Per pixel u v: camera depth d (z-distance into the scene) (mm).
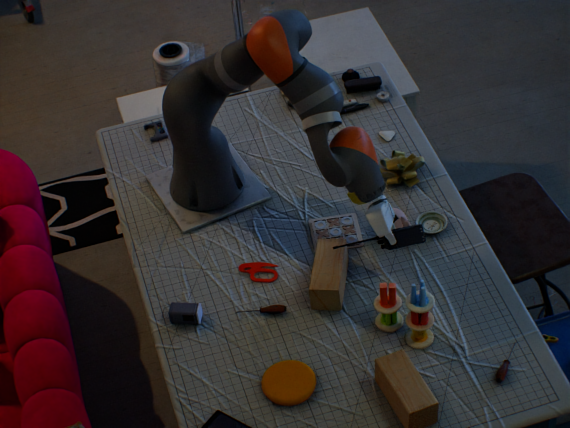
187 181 3921
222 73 3592
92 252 5224
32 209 4534
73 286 5090
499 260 4018
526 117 5622
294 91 3460
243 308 3664
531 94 5737
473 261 3724
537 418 3294
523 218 4146
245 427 3327
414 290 3379
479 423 3297
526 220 4138
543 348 3462
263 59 3423
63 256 5220
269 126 4252
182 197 3961
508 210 4179
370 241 3819
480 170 5392
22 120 5907
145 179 4109
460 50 6019
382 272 3722
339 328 3579
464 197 4242
